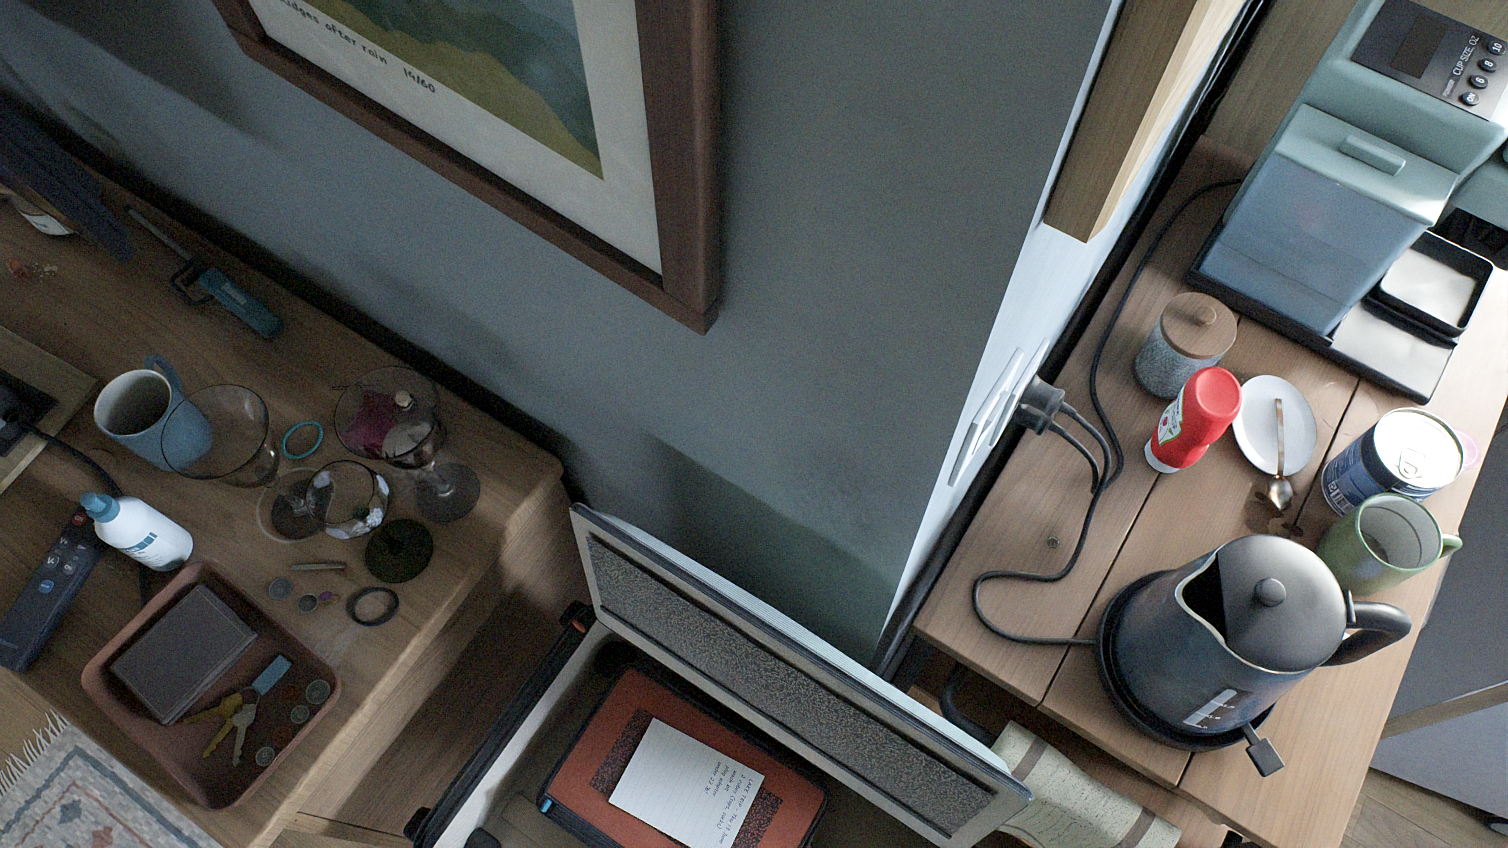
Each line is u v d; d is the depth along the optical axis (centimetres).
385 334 127.3
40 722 187.7
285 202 106.5
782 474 87.2
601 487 126.9
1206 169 132.9
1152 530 111.9
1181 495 113.6
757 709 105.3
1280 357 121.0
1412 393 116.7
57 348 122.0
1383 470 103.4
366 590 109.0
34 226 129.6
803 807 118.6
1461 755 155.9
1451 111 98.5
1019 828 125.2
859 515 84.6
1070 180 44.5
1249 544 88.0
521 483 114.4
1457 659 144.1
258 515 112.9
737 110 50.4
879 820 126.3
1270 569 86.7
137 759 102.0
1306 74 124.2
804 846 117.4
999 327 55.5
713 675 105.9
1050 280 69.6
